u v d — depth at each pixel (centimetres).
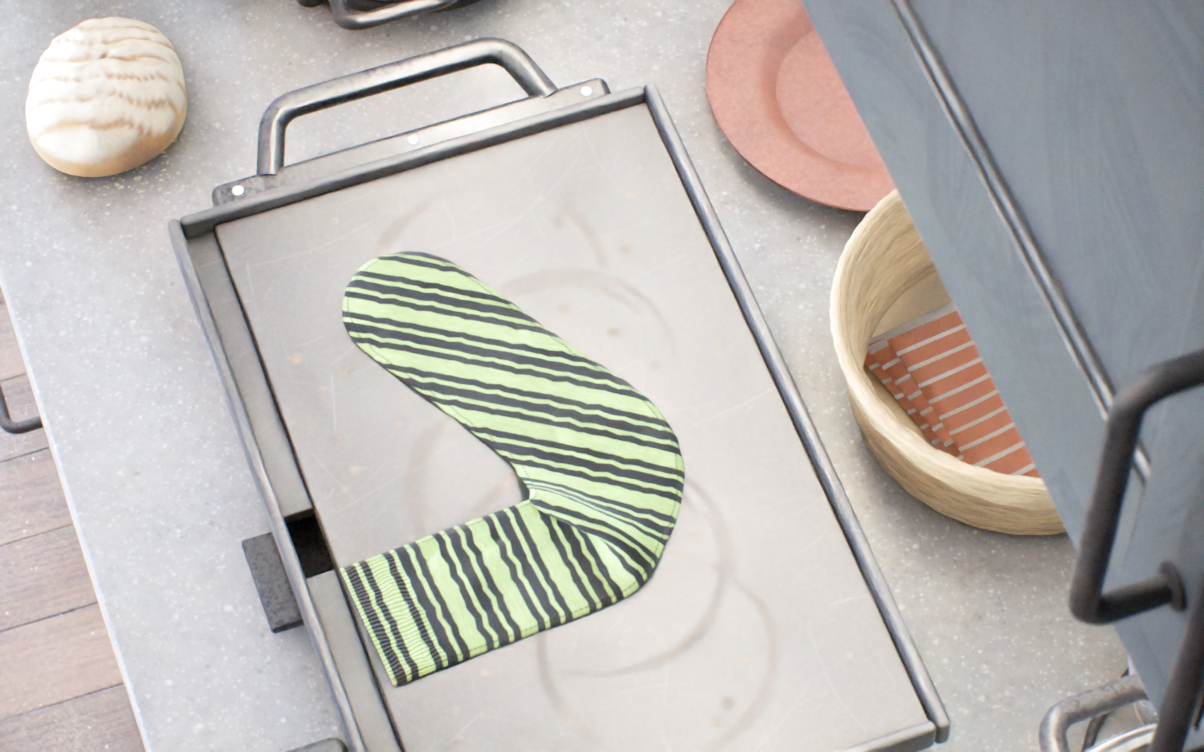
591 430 182.2
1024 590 182.7
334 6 198.7
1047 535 184.6
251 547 182.3
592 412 182.8
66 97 195.7
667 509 179.4
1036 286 119.1
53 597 286.5
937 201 127.6
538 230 189.9
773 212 196.9
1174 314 108.2
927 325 190.4
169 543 184.8
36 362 191.5
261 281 188.1
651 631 175.6
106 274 194.9
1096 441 117.5
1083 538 108.3
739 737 172.1
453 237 189.7
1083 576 109.7
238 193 191.6
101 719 280.0
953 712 178.6
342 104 201.6
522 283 187.9
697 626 175.7
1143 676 120.3
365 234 189.9
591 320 186.5
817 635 175.4
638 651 175.0
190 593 183.1
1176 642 115.0
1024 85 116.0
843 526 178.8
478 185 191.7
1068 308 117.9
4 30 205.2
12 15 205.9
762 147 197.2
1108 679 179.6
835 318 183.0
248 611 182.4
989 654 180.5
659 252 189.0
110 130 195.2
